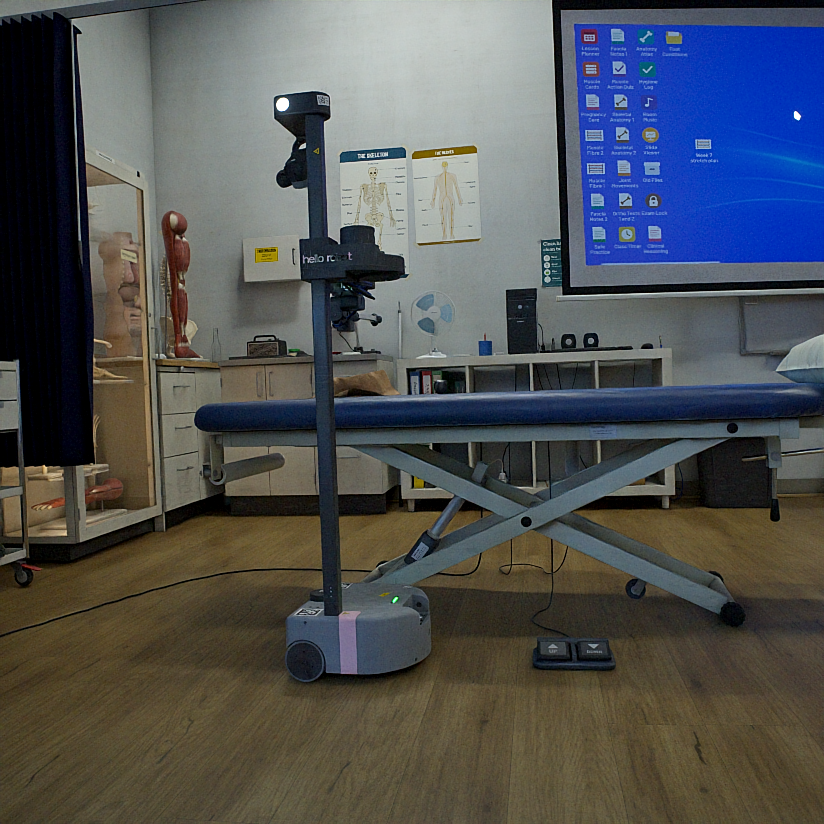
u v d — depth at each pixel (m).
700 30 4.124
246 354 4.964
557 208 4.622
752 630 2.134
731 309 4.482
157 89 5.002
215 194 4.962
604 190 4.134
